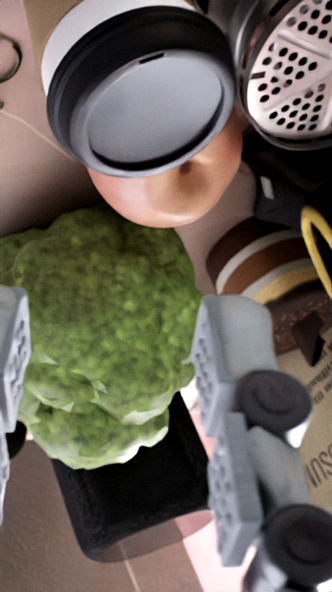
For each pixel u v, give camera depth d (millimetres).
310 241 407
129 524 440
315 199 363
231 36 262
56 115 202
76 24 194
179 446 474
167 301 341
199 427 822
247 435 101
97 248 333
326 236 348
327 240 348
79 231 345
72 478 468
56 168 356
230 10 254
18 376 115
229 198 439
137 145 217
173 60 191
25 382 327
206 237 467
